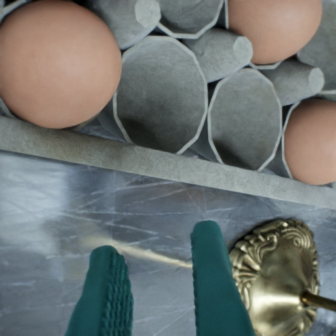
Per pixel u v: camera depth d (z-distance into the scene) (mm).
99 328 142
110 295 155
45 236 242
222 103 294
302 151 280
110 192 261
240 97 288
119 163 224
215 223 167
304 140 279
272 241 323
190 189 291
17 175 233
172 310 289
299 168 285
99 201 258
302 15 246
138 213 272
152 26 211
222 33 244
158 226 280
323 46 324
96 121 254
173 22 258
